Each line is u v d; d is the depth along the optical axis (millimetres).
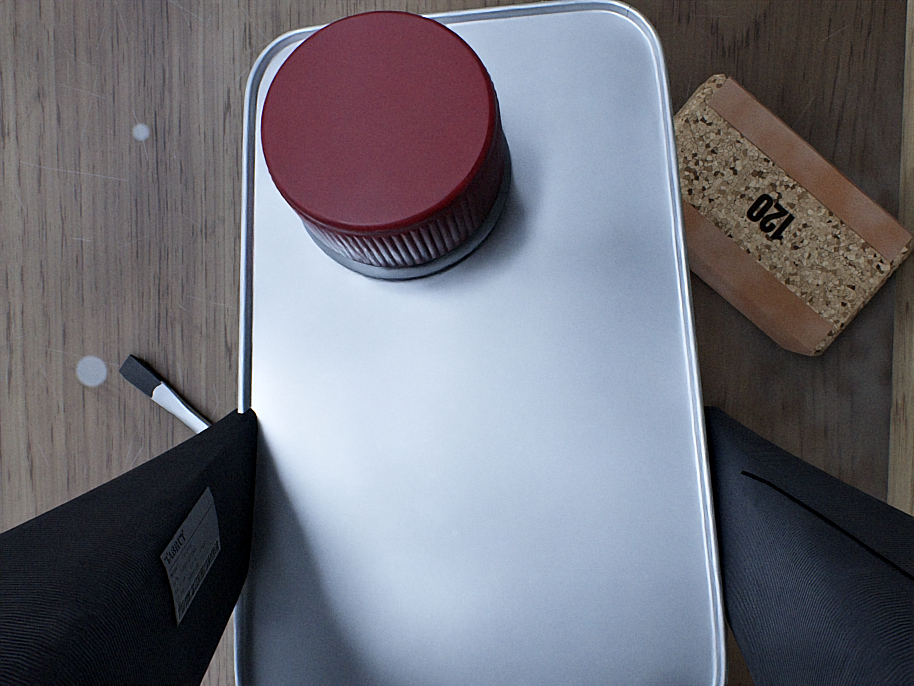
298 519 112
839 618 72
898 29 359
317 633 108
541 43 123
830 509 85
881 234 337
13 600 69
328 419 114
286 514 112
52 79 365
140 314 375
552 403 112
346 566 110
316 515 112
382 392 114
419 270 116
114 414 380
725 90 332
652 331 112
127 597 74
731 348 373
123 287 374
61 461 382
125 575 76
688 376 110
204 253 372
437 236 105
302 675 108
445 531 110
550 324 114
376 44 104
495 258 117
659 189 116
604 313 113
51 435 381
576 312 114
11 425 381
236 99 365
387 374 115
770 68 361
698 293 371
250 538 111
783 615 83
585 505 108
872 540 79
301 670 108
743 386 375
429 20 104
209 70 364
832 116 363
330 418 114
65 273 374
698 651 103
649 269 114
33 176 370
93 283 374
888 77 361
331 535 111
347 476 112
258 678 108
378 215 99
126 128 367
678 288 113
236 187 369
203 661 93
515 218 118
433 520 110
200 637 92
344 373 116
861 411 375
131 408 380
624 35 122
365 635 108
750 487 95
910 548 78
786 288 340
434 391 114
